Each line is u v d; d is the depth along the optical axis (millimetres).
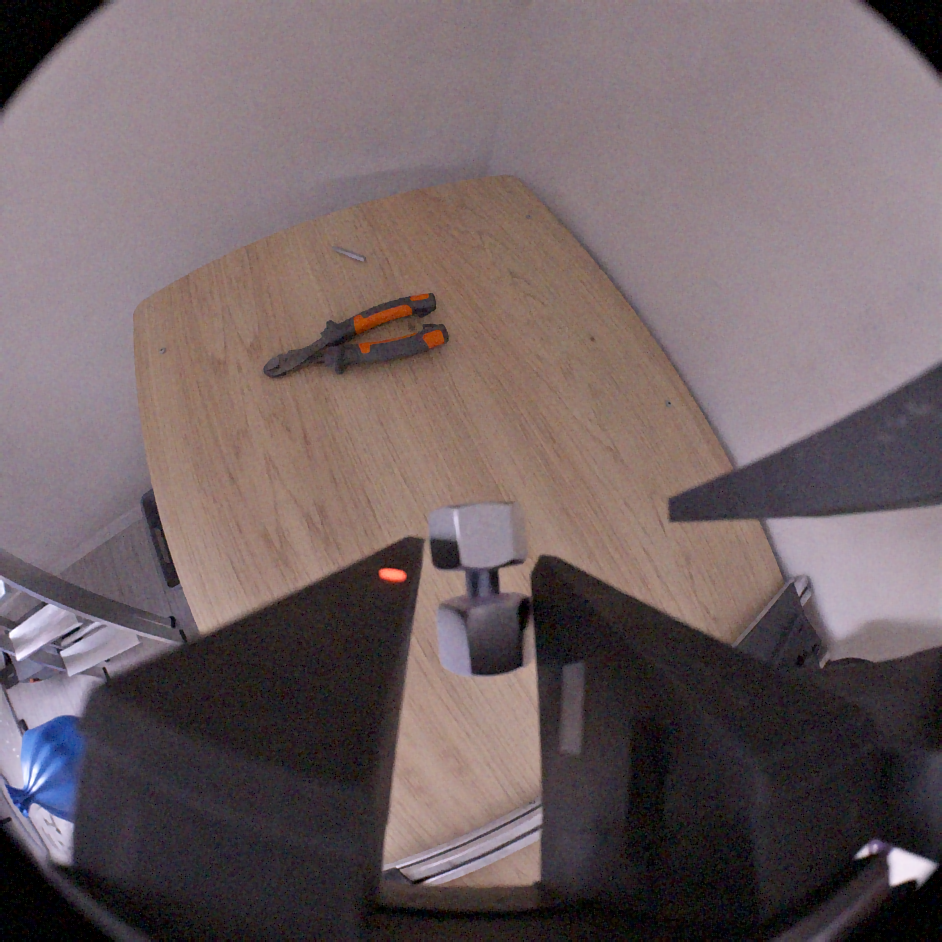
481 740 300
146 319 345
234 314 367
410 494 351
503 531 99
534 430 389
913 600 225
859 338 227
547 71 342
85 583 842
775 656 326
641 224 396
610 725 51
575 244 479
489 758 295
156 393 327
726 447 446
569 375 414
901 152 92
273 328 371
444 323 405
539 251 462
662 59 218
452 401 382
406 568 75
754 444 401
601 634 63
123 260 342
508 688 318
